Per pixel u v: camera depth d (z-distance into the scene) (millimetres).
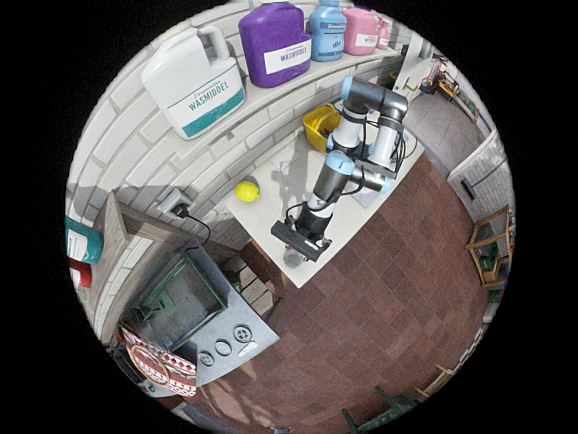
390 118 370
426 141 1790
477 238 1335
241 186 691
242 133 563
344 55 405
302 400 1176
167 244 627
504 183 716
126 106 199
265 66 291
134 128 259
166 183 468
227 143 550
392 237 1538
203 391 1184
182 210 514
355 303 1419
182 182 521
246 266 1382
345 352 1311
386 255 1503
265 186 764
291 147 805
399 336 1307
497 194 917
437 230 1530
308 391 1209
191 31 120
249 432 954
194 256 694
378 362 1252
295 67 331
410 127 1839
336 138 541
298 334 1374
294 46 268
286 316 1416
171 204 492
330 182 390
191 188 579
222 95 282
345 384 1211
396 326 1337
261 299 1268
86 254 203
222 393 1193
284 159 788
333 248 697
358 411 1061
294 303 1441
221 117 327
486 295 1242
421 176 1673
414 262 1472
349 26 285
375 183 445
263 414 1110
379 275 1466
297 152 798
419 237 1525
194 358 583
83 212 231
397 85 681
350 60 396
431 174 1679
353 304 1420
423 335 1276
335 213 728
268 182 768
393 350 1272
